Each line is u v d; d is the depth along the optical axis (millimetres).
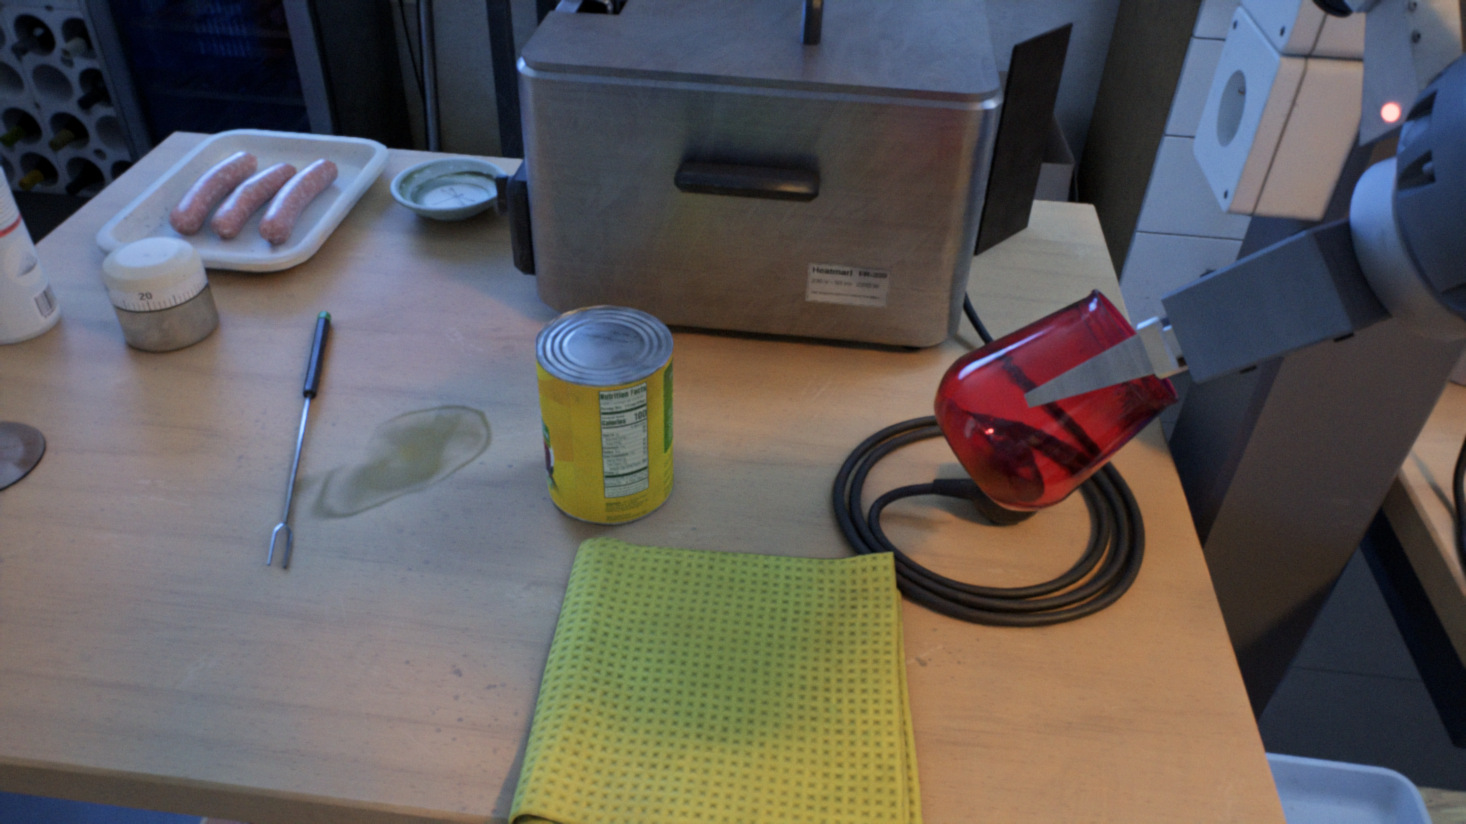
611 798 485
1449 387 760
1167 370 401
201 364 740
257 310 793
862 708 527
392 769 501
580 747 502
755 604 578
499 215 915
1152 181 2068
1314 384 614
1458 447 708
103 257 844
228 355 749
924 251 707
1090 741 524
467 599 583
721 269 734
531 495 648
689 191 677
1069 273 867
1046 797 500
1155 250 2155
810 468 674
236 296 807
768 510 643
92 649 550
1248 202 560
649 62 668
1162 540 633
